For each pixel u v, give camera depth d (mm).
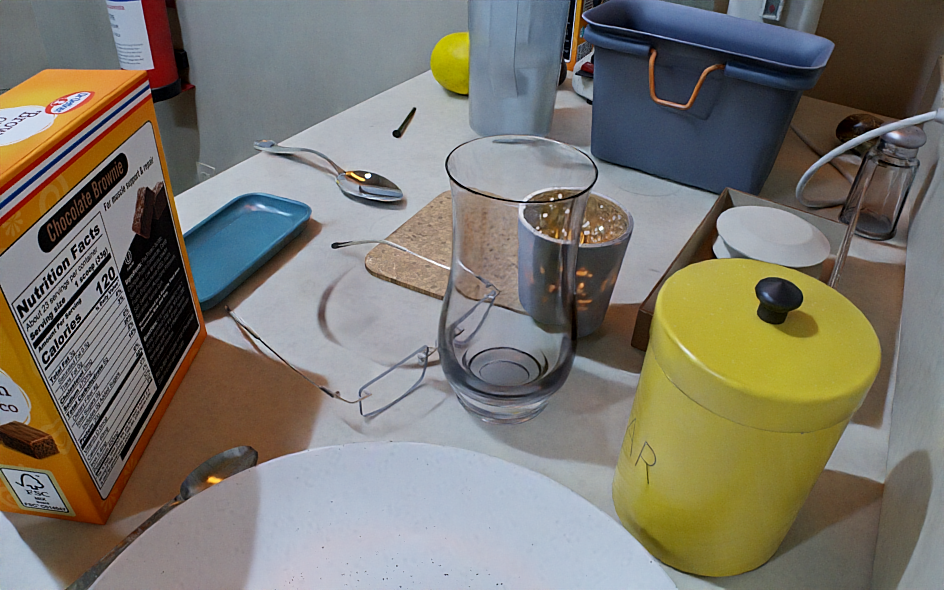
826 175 674
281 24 1348
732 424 254
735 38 627
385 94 799
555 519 316
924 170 600
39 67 1866
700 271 300
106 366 317
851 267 535
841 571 314
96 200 300
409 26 1199
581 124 746
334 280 495
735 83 551
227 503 312
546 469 364
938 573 230
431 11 1160
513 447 375
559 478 359
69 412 287
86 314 298
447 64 763
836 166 686
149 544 288
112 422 324
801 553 322
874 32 834
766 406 242
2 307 240
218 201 583
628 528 329
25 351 255
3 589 288
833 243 541
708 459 269
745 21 625
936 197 498
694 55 553
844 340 264
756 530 288
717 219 527
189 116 1655
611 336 455
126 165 324
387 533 316
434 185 618
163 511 314
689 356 256
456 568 303
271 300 473
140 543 286
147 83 336
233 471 349
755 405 244
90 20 1675
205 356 424
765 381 244
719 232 511
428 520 322
